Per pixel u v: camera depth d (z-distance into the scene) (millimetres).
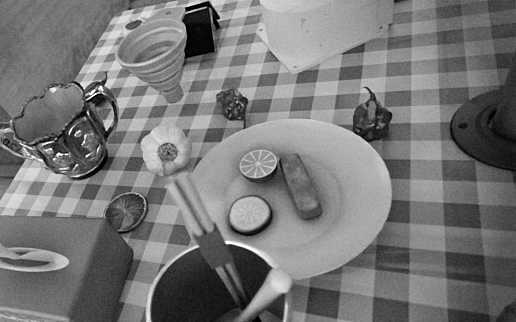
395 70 482
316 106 495
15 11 1682
